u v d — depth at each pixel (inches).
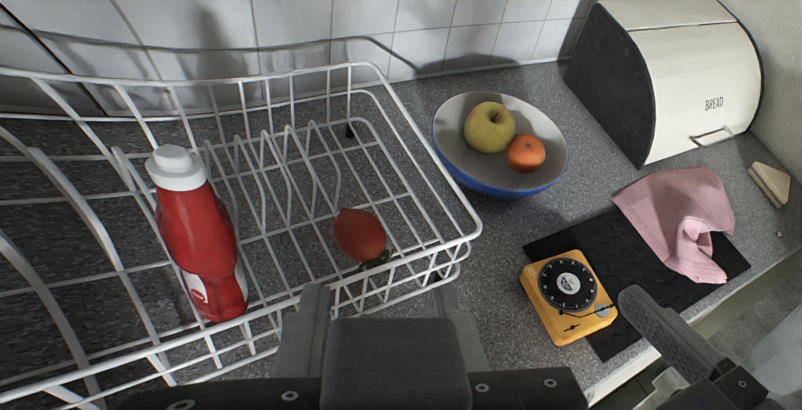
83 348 20.30
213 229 17.55
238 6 24.83
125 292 21.55
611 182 37.69
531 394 6.05
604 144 39.95
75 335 19.75
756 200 43.50
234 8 24.80
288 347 6.55
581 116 40.88
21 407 19.29
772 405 9.70
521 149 31.91
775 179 44.20
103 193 23.63
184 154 15.82
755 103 46.64
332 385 4.22
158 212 17.51
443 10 33.07
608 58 38.32
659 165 41.12
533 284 28.54
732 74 43.14
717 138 45.59
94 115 25.66
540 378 6.37
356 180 29.26
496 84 39.09
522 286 29.48
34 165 23.71
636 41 36.95
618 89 38.53
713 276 34.79
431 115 34.56
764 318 38.43
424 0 31.55
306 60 29.42
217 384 5.03
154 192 24.26
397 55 33.57
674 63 38.52
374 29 30.87
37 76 21.11
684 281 34.45
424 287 26.06
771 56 46.47
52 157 23.13
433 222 29.68
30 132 24.51
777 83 46.84
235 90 27.93
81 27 23.36
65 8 22.87
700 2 45.17
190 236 17.20
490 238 30.57
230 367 20.31
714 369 10.90
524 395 6.01
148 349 16.56
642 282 32.94
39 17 22.93
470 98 33.23
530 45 40.81
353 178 29.26
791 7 43.81
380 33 31.38
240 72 27.33
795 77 45.48
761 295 55.03
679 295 33.53
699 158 43.86
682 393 8.52
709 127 43.06
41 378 19.71
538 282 28.59
